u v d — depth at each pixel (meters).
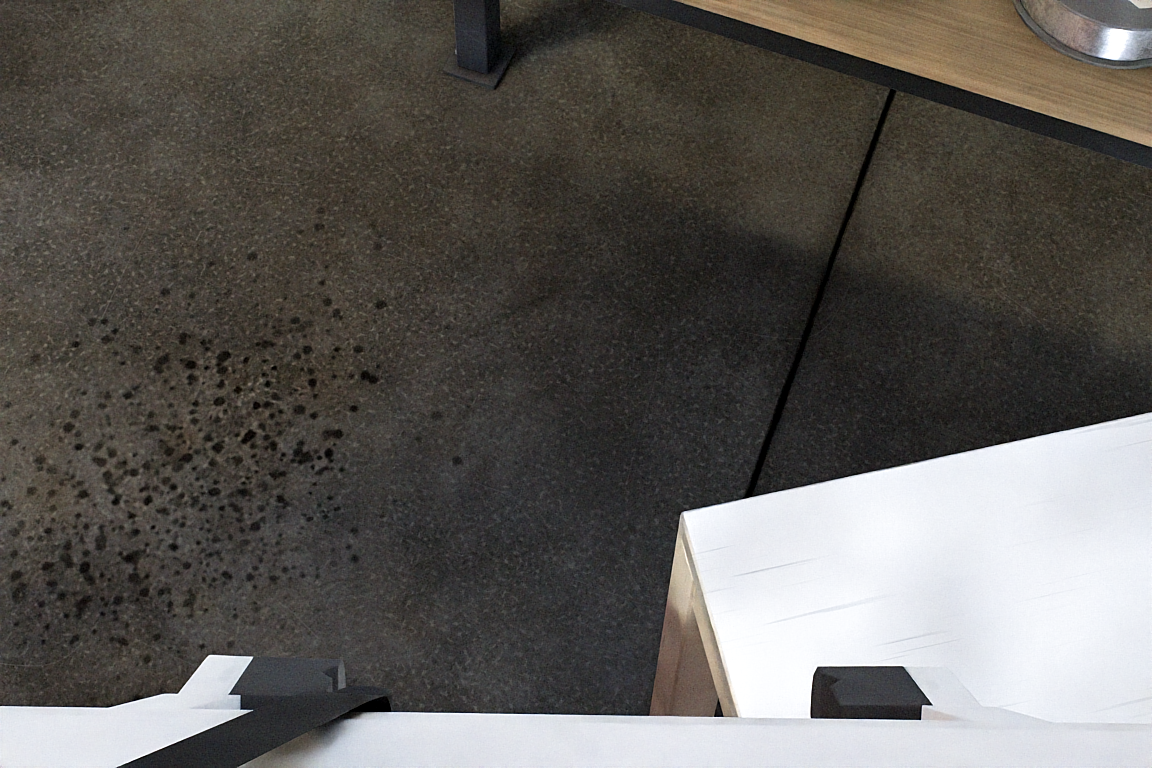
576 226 1.734
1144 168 1.792
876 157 1.790
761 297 1.695
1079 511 0.807
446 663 1.487
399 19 1.872
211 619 1.502
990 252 1.731
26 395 1.614
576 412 1.621
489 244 1.719
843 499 0.807
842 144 1.798
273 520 1.553
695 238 1.730
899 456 1.605
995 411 1.634
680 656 0.885
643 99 1.823
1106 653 0.770
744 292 1.697
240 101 1.806
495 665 1.487
